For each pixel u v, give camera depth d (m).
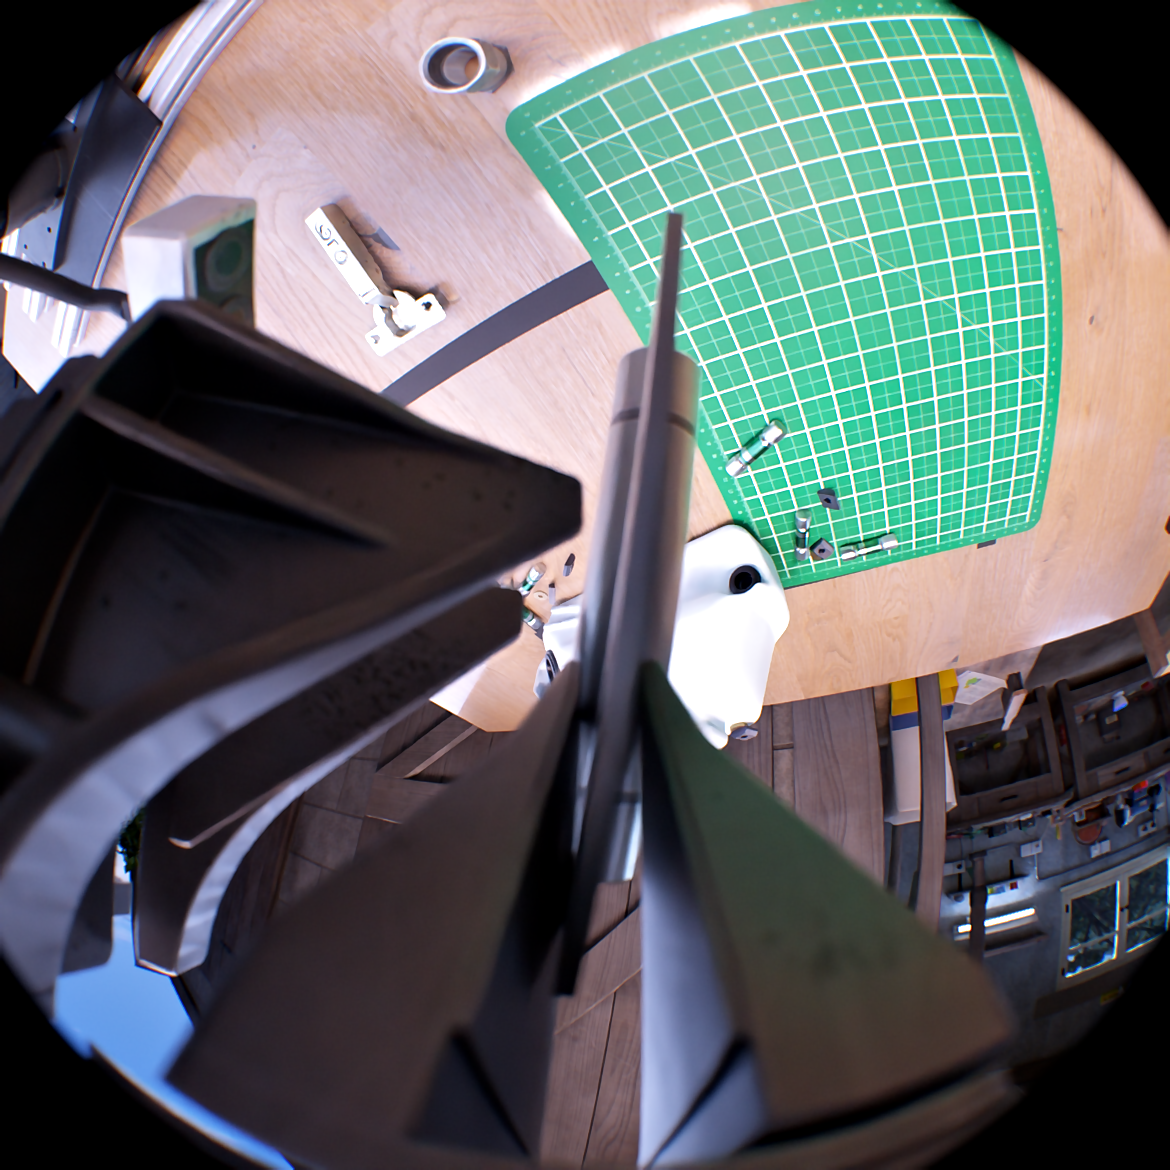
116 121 0.102
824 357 0.268
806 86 0.136
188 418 0.059
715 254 0.231
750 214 0.206
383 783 1.096
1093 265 0.139
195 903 0.061
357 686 0.094
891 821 1.080
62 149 0.089
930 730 0.709
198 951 0.062
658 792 0.062
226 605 0.050
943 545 0.376
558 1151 0.432
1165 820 1.191
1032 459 0.276
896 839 1.197
